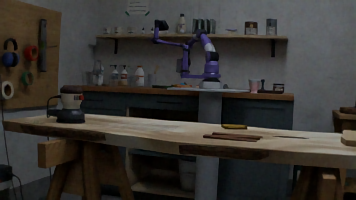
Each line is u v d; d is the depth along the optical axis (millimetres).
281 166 2677
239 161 2771
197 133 1428
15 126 1474
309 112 3142
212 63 2490
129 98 2986
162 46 3486
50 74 2944
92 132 1369
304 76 3143
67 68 3229
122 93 3001
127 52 3585
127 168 3037
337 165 1076
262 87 3130
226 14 3310
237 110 2762
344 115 2521
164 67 3488
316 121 3127
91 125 1508
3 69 2405
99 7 3653
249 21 3106
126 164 3038
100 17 3653
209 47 2527
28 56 2570
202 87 2491
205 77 2498
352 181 2859
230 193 2798
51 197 1490
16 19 2490
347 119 2515
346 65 3034
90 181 1458
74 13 3266
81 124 1521
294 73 3166
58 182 1500
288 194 3211
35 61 2745
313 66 3117
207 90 2325
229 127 1579
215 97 2473
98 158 1697
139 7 3533
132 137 1298
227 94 2748
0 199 1787
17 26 2508
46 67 2787
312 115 3135
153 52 3512
